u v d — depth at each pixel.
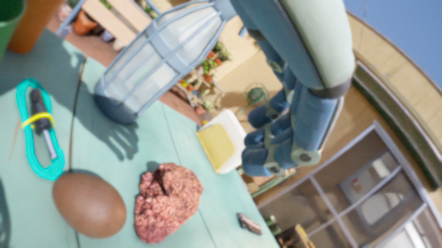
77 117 0.182
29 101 0.106
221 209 0.392
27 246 0.051
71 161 0.146
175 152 0.377
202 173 0.426
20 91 0.099
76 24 1.044
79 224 0.093
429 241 2.594
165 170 0.233
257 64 3.158
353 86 2.424
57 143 0.131
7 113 0.078
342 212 1.911
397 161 1.921
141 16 0.607
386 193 1.781
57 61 0.174
